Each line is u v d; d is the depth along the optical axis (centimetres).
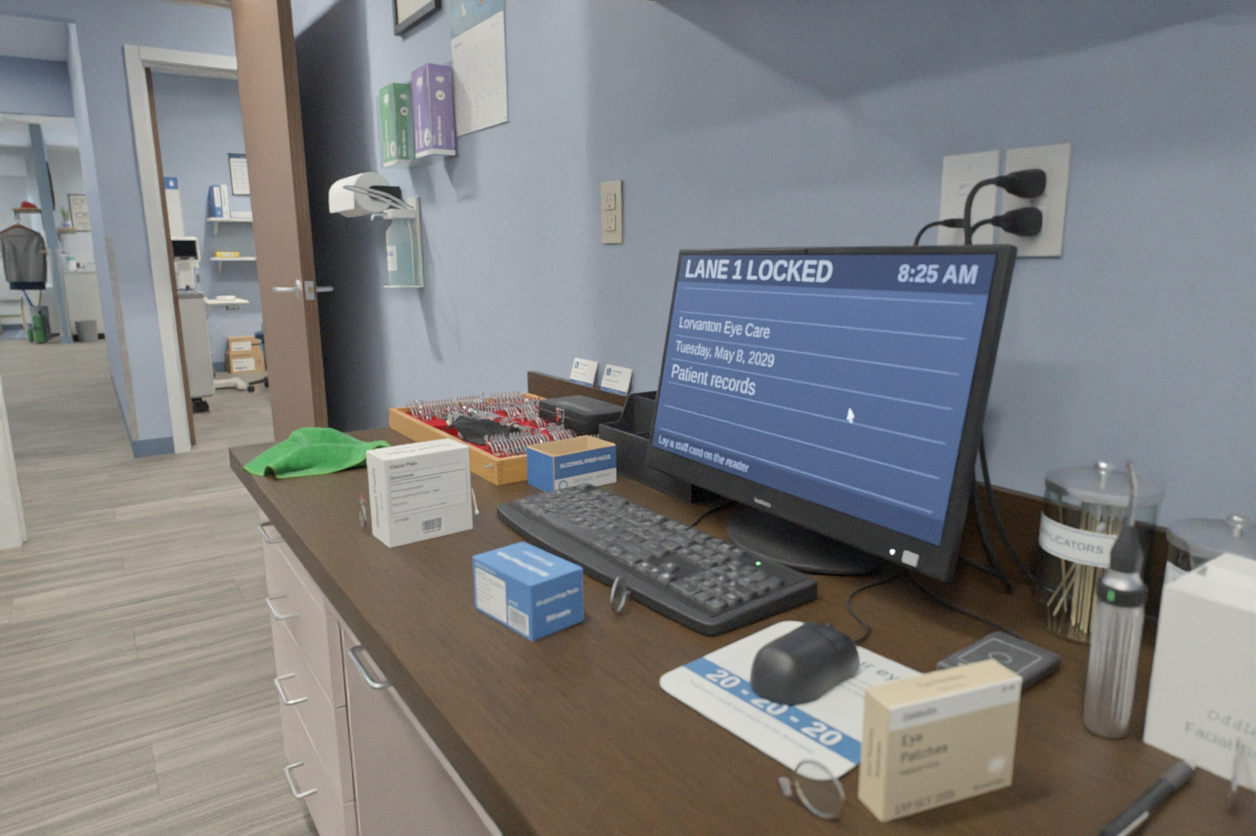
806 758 56.7
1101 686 58.8
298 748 150.5
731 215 124.1
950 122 91.9
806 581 82.9
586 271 161.4
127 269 435.6
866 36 99.8
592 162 154.7
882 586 86.5
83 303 1083.4
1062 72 81.1
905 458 78.0
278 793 169.3
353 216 262.5
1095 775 55.2
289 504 116.4
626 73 142.2
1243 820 50.7
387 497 97.6
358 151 274.9
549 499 110.6
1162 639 57.1
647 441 122.7
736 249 101.5
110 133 421.7
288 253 280.3
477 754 57.9
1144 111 75.4
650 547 92.1
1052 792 53.5
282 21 250.4
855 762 56.3
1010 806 52.1
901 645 73.5
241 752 183.3
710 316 104.7
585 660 71.2
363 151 270.4
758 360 96.5
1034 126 84.0
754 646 72.9
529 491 122.0
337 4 274.5
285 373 315.5
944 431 74.6
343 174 292.9
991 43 86.8
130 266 436.2
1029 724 61.1
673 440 109.4
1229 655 53.7
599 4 146.5
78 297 1079.2
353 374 314.4
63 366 832.2
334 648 117.2
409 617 79.9
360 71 262.9
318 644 122.3
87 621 249.8
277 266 302.7
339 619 108.1
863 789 52.4
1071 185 81.7
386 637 75.8
